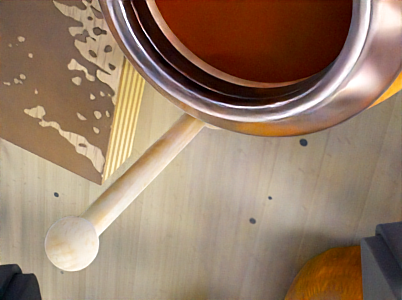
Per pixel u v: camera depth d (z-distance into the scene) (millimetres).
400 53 163
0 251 365
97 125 275
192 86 181
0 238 360
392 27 158
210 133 286
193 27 189
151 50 181
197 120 232
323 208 281
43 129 286
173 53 186
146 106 292
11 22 269
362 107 174
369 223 276
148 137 298
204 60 192
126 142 294
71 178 324
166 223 314
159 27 189
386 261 87
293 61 183
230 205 297
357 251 279
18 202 344
